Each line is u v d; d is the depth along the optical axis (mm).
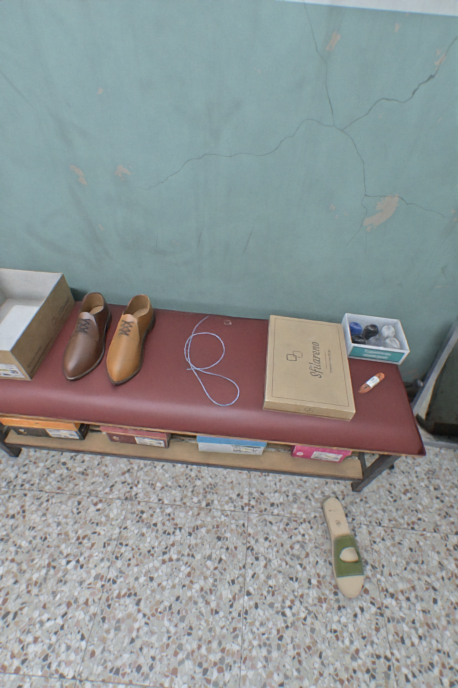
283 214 832
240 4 559
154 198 827
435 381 1034
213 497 1077
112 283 1053
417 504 1104
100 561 941
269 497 1088
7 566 922
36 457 1128
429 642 872
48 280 953
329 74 617
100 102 681
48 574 915
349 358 943
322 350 898
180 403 809
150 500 1058
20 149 765
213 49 604
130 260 979
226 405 811
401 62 597
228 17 572
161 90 657
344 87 630
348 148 707
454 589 953
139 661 812
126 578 918
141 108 683
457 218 803
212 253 937
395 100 639
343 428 798
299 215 830
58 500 1041
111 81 653
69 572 920
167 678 796
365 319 992
